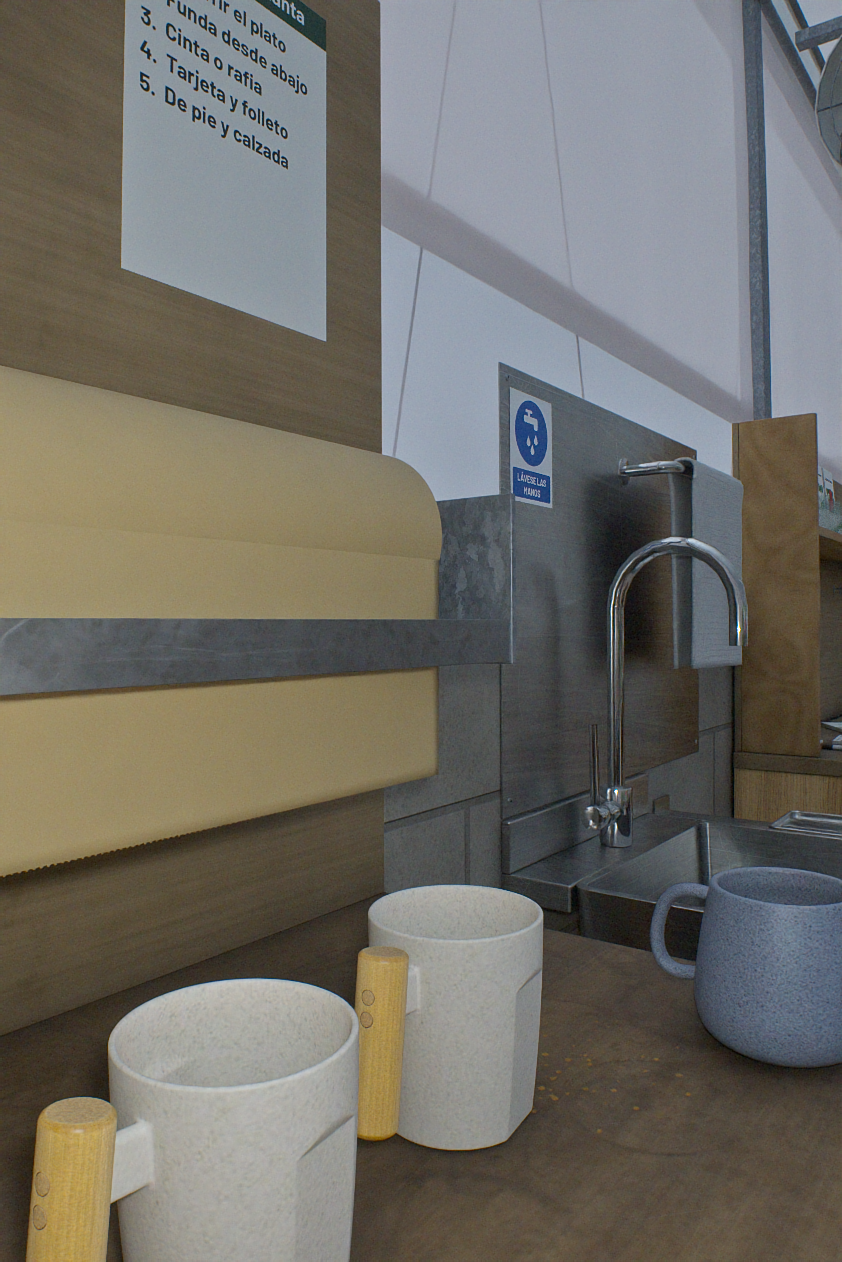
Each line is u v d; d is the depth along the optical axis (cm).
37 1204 23.8
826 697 222.0
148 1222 27.0
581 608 115.5
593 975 60.2
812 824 125.9
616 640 111.6
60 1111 24.8
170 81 61.1
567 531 112.5
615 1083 45.7
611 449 123.3
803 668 158.0
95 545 37.8
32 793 35.5
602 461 121.0
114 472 38.4
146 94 59.5
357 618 51.5
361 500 51.8
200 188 63.3
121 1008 55.1
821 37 204.2
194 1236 26.5
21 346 52.5
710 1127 41.4
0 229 51.4
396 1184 37.4
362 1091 36.0
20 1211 35.3
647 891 107.9
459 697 93.3
